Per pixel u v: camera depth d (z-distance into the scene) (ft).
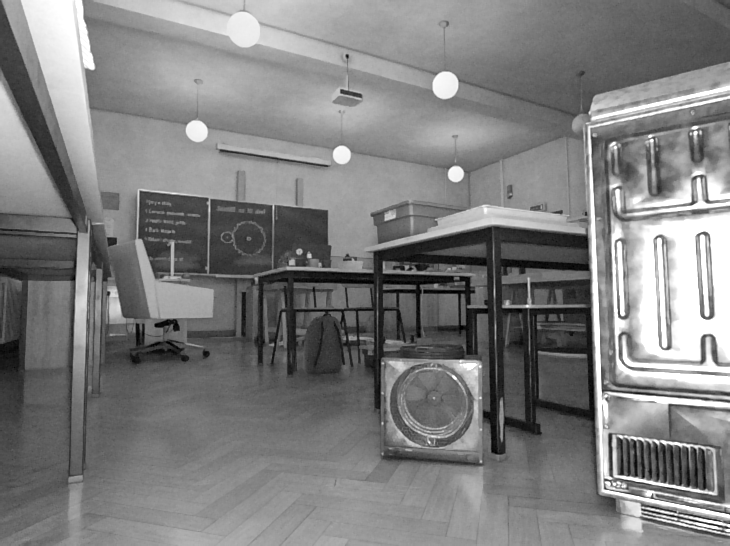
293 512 3.353
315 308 11.404
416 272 11.441
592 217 3.437
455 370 4.483
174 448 4.890
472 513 3.318
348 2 14.123
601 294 3.440
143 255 12.156
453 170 24.907
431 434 4.635
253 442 5.109
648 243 3.228
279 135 25.154
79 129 2.038
